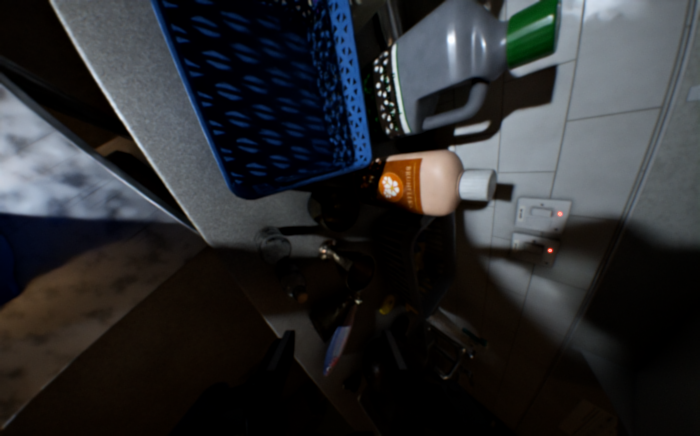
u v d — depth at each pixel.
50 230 0.219
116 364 0.770
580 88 0.266
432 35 0.218
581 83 0.263
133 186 0.270
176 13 0.180
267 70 0.245
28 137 0.196
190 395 0.988
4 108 0.180
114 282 0.267
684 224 0.241
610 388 0.354
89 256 0.246
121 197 0.259
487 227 0.486
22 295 0.209
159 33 0.179
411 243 0.330
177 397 0.947
